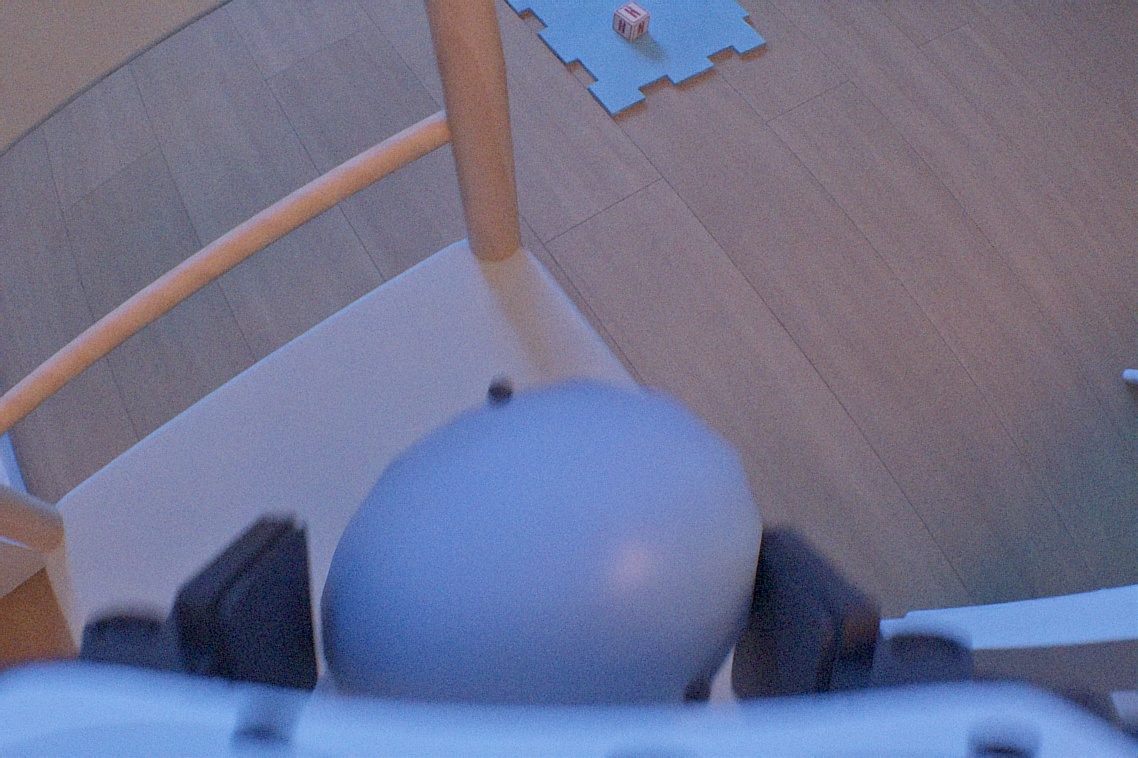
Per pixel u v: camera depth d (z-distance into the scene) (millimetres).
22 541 351
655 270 958
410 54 1059
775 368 923
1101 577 844
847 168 1026
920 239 995
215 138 1003
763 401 909
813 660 88
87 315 907
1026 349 950
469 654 95
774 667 103
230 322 913
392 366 430
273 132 1008
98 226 952
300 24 1079
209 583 86
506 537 96
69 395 870
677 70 1055
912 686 69
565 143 1014
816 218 995
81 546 384
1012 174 1050
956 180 1035
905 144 1050
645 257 963
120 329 311
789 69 1082
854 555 851
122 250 941
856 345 938
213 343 903
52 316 905
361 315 439
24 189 972
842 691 82
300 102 1026
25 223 952
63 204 963
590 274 952
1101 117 1121
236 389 421
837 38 1114
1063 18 1211
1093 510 876
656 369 916
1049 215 1030
